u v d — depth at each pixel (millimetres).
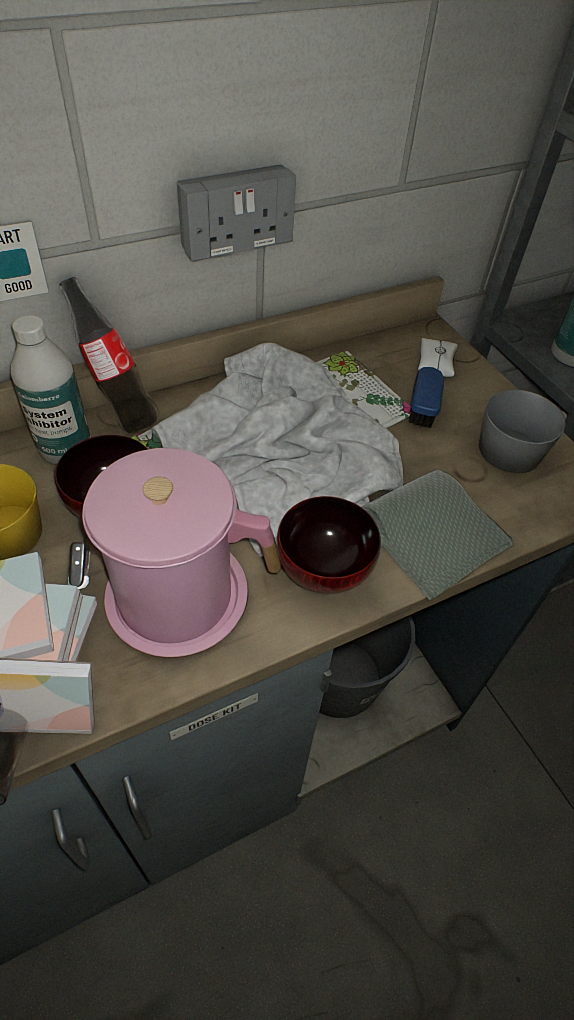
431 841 1423
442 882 1373
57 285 807
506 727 1596
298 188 862
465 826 1446
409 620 1351
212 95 730
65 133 691
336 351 1058
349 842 1413
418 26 779
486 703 1633
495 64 861
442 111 876
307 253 943
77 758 648
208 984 1241
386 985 1255
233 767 929
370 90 810
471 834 1436
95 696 667
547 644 1750
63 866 903
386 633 1463
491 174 996
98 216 770
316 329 1030
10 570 654
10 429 904
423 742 1561
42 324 736
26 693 580
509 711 1623
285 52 732
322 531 789
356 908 1334
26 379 757
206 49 694
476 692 1401
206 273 891
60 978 1235
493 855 1411
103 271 821
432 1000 1244
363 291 1047
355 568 761
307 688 830
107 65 664
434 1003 1241
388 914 1330
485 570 795
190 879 1352
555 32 867
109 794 783
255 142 791
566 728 1603
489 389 1016
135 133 722
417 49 799
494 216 1058
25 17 606
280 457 845
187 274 879
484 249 1103
